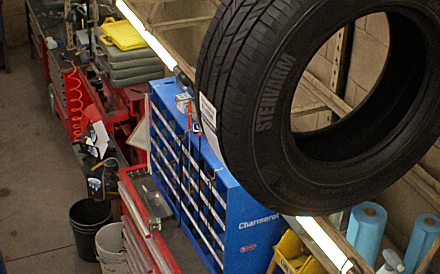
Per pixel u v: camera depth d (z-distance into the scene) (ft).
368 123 6.127
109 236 13.064
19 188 15.695
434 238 5.893
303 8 4.019
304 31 4.097
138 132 9.660
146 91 10.477
